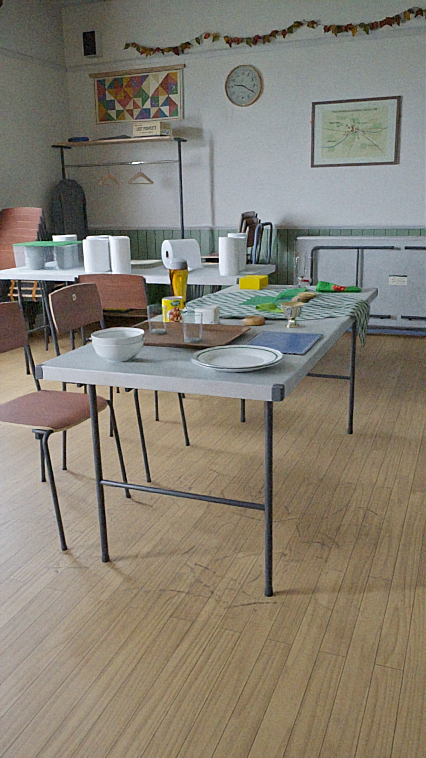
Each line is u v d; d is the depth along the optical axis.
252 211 5.687
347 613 1.923
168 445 3.255
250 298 3.034
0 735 1.514
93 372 1.843
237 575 2.129
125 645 1.810
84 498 2.703
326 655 1.750
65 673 1.708
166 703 1.598
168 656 1.762
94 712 1.576
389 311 5.606
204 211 6.210
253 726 1.522
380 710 1.559
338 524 2.439
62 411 2.415
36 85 5.949
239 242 4.052
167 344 2.079
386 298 5.587
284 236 5.981
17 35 5.653
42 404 2.504
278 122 5.737
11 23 5.569
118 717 1.559
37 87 5.964
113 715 1.565
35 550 2.312
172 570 2.167
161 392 4.136
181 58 5.894
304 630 1.853
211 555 2.252
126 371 1.823
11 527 2.479
